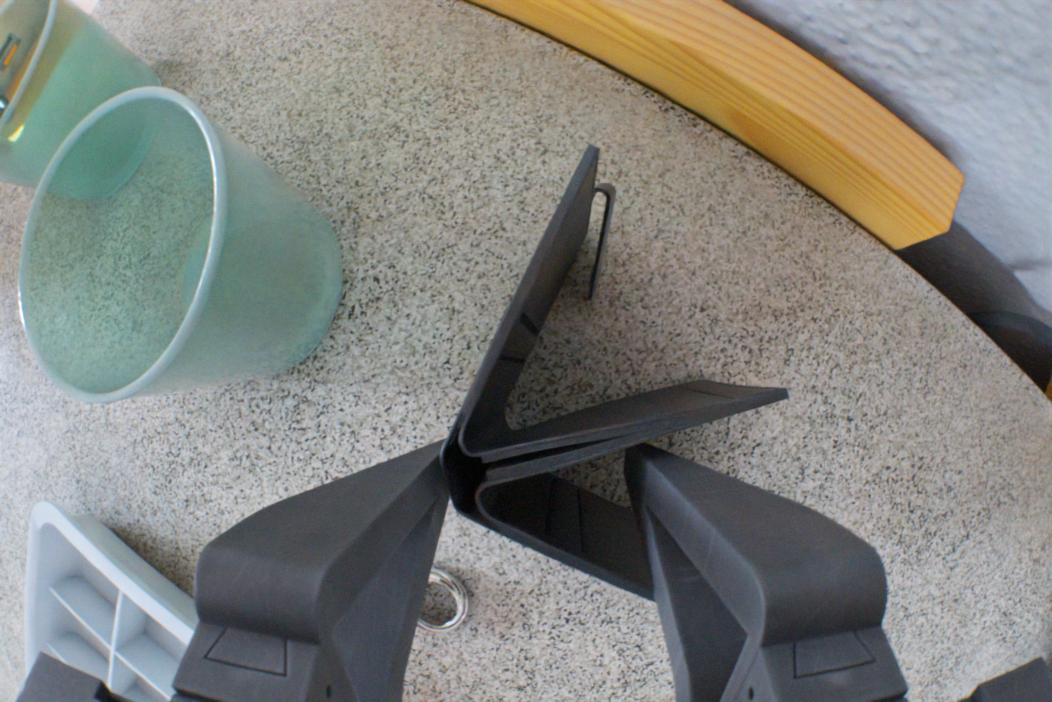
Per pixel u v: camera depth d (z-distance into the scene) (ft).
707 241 0.658
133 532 0.679
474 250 0.666
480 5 0.683
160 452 0.678
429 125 0.670
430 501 0.400
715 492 0.332
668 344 0.658
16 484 0.690
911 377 0.646
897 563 0.643
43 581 0.588
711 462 0.654
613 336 0.660
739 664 0.240
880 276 0.649
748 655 0.231
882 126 0.538
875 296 0.649
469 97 0.669
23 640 0.689
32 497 0.688
